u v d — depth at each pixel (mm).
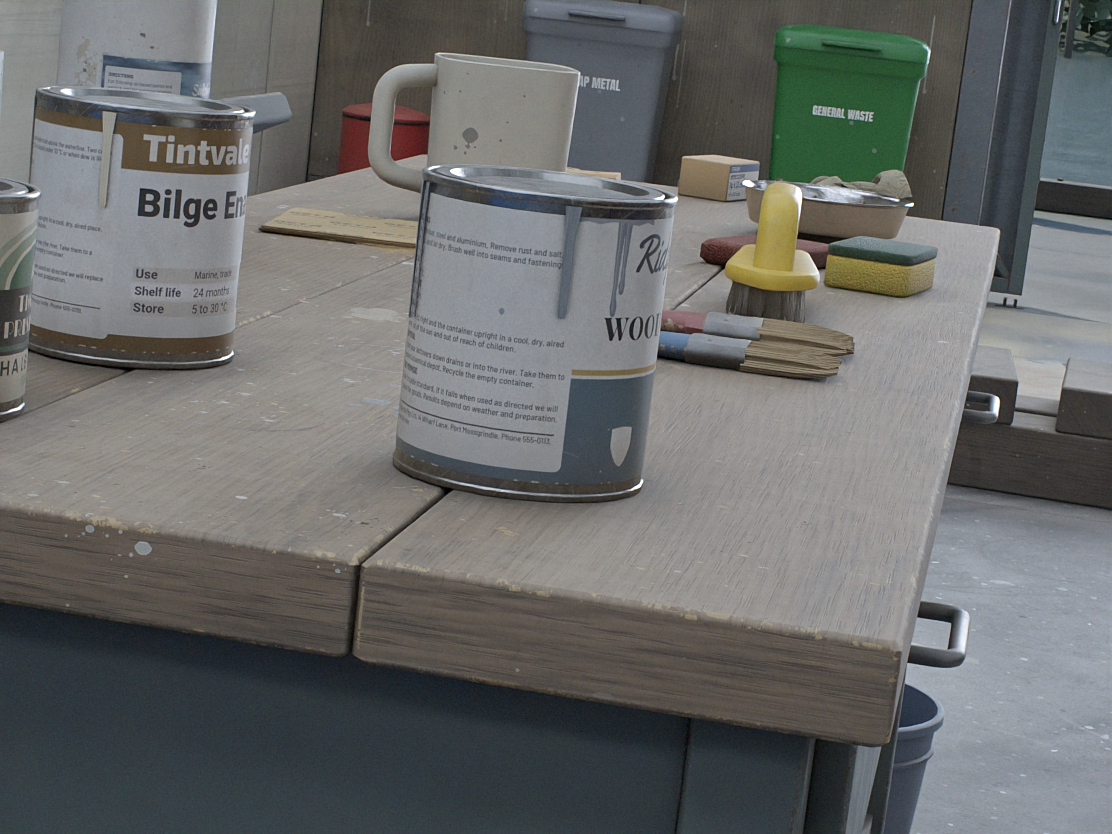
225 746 998
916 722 2935
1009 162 8801
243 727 996
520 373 1051
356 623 939
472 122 1990
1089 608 4533
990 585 4622
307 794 995
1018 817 3334
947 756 3563
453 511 1026
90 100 1241
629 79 7995
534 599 923
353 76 8750
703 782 953
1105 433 5414
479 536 988
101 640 1001
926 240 2339
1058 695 3942
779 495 1130
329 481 1058
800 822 963
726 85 8514
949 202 8433
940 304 1878
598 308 1052
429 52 8687
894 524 1097
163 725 1002
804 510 1105
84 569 956
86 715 1007
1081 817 3364
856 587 976
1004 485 5485
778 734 944
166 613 953
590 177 1133
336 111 8781
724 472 1167
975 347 1837
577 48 7993
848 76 7850
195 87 1474
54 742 1012
